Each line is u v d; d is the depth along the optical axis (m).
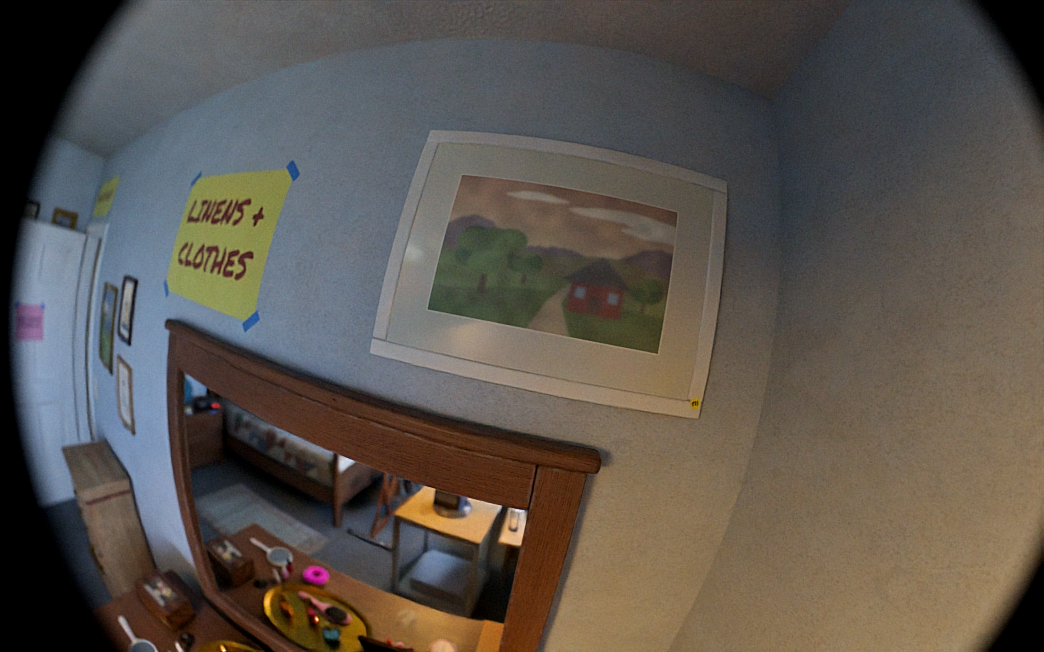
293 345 0.516
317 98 0.543
